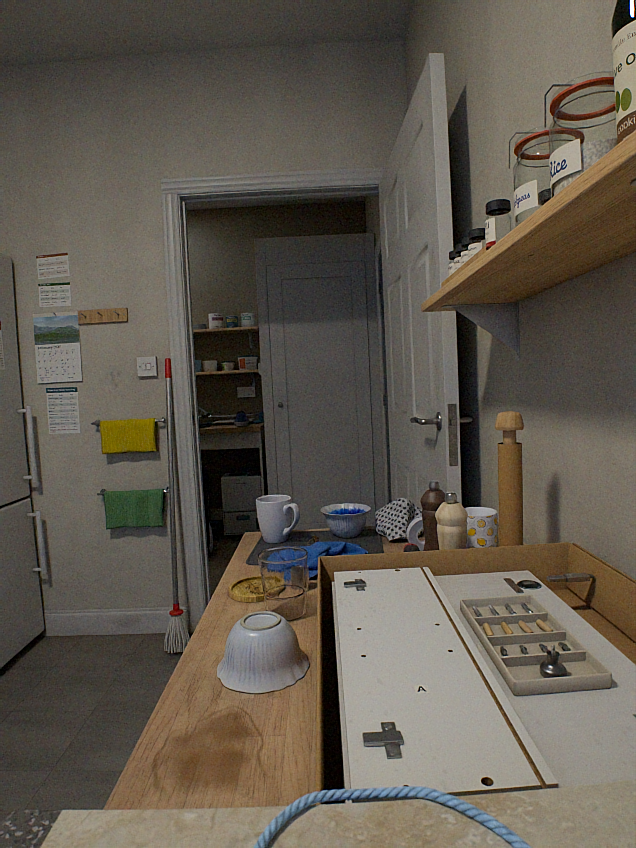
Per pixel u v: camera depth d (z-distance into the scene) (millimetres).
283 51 2207
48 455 2326
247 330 4130
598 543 841
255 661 615
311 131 2233
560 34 855
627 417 744
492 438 1360
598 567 743
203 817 230
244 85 2216
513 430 918
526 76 1007
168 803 437
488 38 1198
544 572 842
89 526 2351
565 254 701
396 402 2108
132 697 1858
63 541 2355
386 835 216
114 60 2203
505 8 1080
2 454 2108
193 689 617
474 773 371
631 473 740
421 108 1437
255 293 4279
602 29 729
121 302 2280
